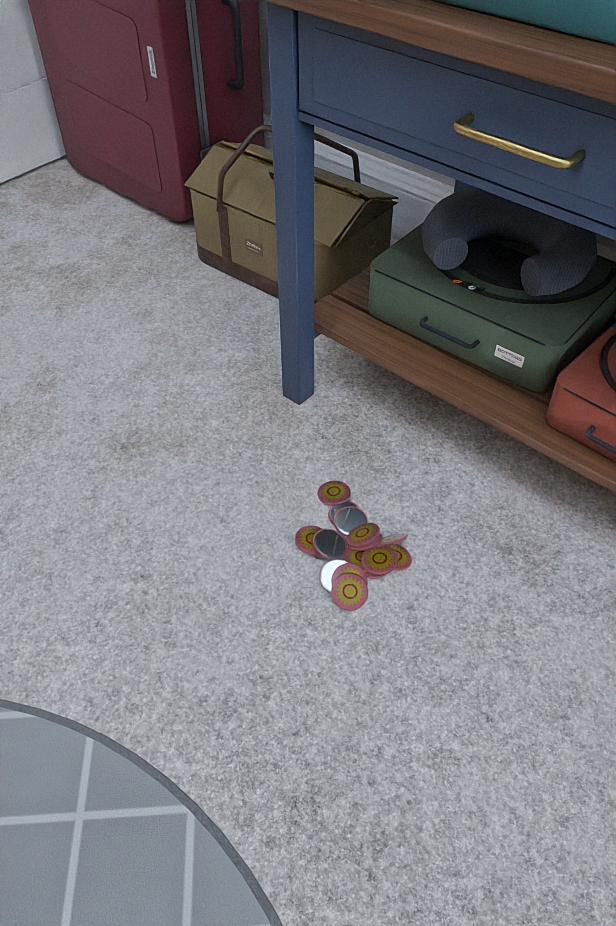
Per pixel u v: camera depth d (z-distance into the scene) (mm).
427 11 824
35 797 961
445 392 1225
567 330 1170
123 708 1046
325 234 1503
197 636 1120
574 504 1285
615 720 1031
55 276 1746
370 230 1569
